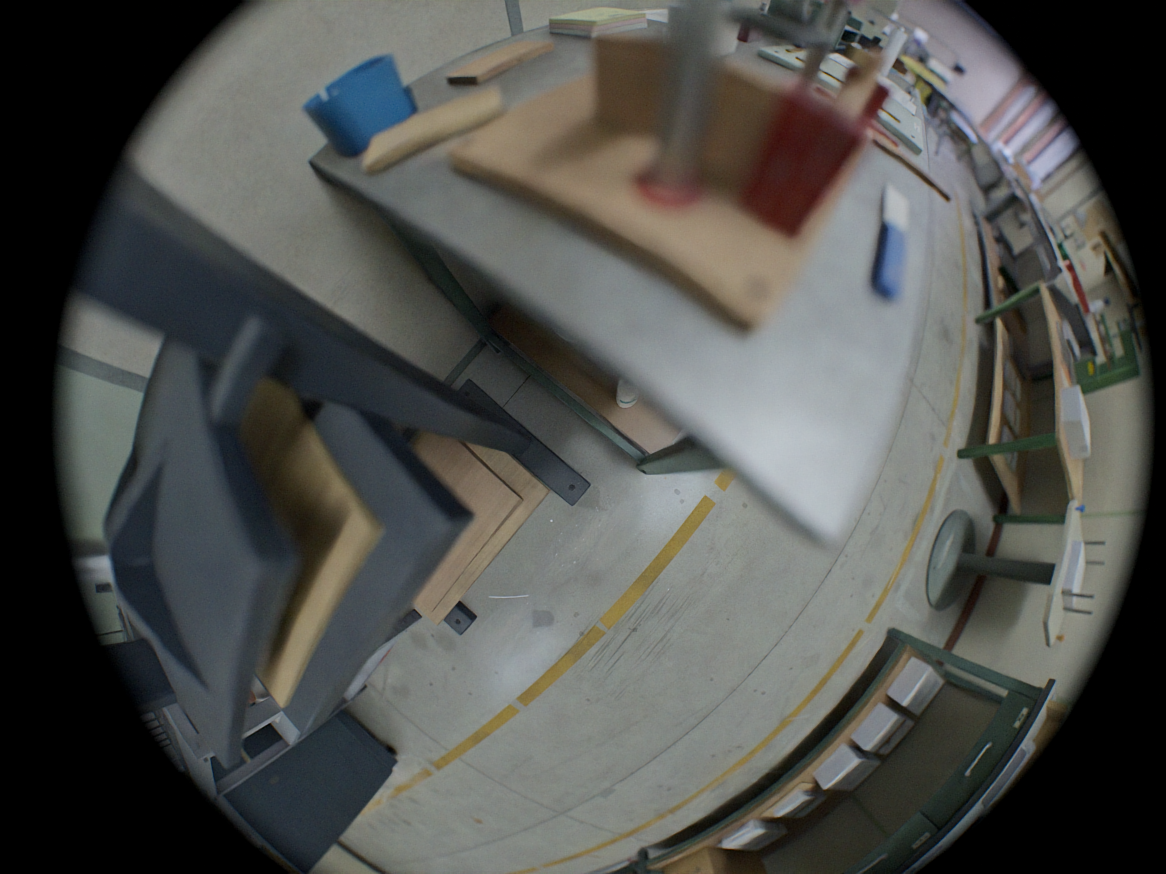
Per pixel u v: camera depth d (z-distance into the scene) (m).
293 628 0.208
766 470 0.151
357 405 0.266
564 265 0.173
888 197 0.185
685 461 0.389
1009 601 0.532
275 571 0.098
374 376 0.266
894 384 0.159
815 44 0.078
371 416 0.299
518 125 0.174
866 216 0.187
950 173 1.515
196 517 0.087
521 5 0.234
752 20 0.067
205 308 0.082
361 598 0.237
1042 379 0.748
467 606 0.909
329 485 0.241
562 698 0.842
